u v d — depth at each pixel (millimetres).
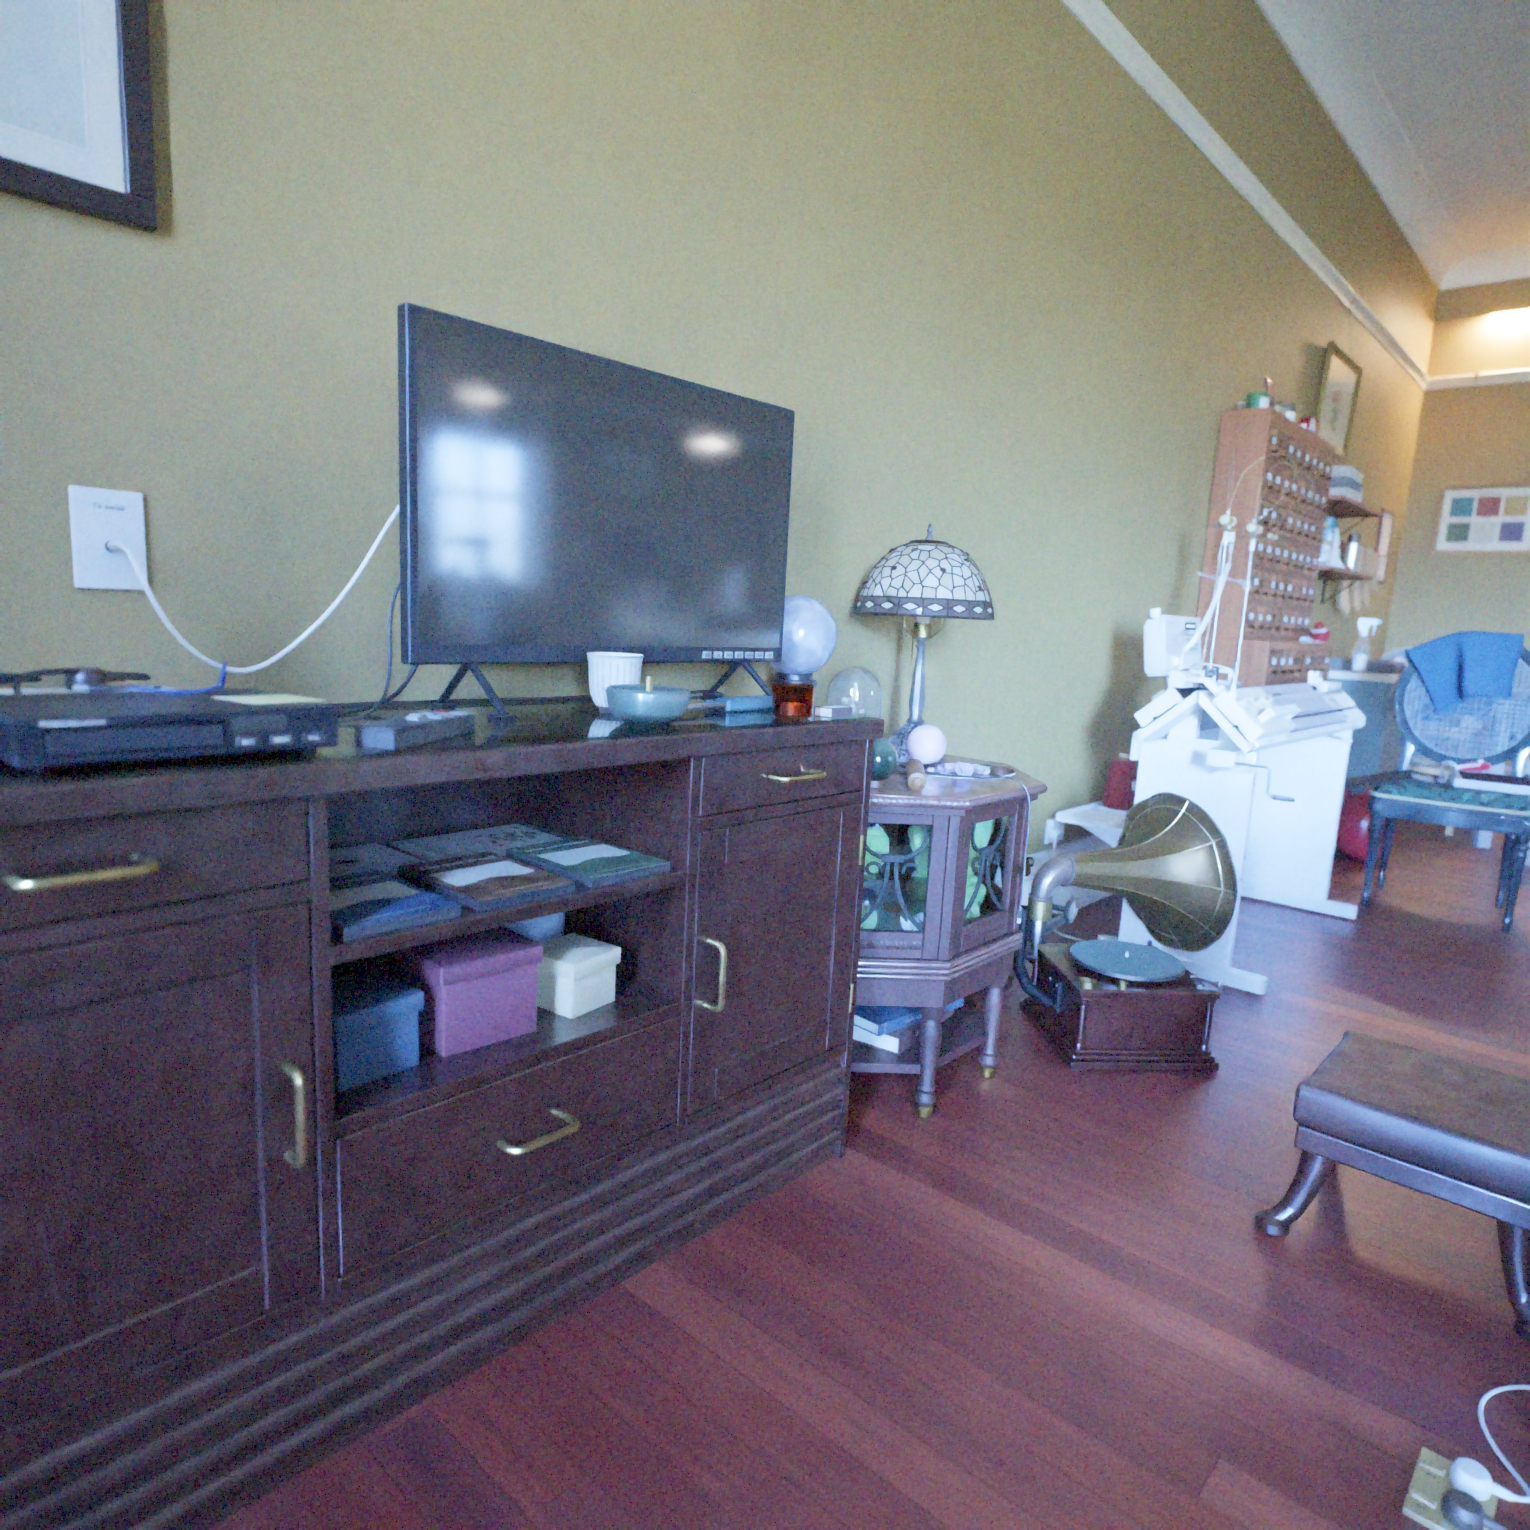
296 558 1339
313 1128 1018
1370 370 5195
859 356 2139
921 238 2237
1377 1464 1165
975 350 2463
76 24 1074
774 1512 1063
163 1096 911
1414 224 5312
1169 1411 1228
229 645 1293
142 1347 925
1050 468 2831
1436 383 6124
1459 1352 1356
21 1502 880
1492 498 5992
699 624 1648
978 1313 1384
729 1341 1308
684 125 1707
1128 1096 2049
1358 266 4760
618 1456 1123
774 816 1486
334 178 1303
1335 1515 1094
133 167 1123
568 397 1397
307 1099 1009
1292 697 3063
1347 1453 1178
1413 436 6158
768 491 1723
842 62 1968
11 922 801
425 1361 1173
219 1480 1005
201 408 1229
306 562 1349
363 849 1370
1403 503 6229
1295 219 4019
